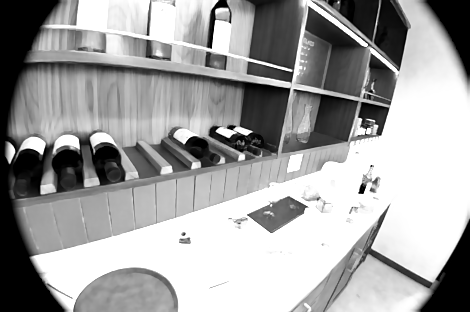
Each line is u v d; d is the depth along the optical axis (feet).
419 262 6.194
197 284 2.492
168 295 2.268
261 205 4.466
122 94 2.205
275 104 2.858
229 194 3.866
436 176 5.758
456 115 5.157
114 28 1.932
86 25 1.370
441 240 5.654
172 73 2.492
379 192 5.902
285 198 4.844
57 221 2.106
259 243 3.362
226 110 3.207
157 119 2.559
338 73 4.491
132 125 2.385
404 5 5.712
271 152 2.693
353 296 5.682
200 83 2.779
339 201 3.428
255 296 2.439
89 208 2.321
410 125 6.218
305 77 4.175
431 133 5.773
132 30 2.049
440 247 5.667
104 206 2.438
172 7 1.734
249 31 3.003
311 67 4.201
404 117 6.328
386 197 5.626
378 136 6.068
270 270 2.758
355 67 4.194
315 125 5.077
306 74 4.165
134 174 1.714
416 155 6.168
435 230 5.816
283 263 2.897
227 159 2.479
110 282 2.262
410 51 5.898
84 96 1.964
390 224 6.942
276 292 2.525
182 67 1.669
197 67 1.753
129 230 2.763
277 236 3.582
